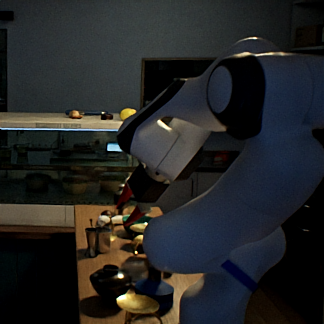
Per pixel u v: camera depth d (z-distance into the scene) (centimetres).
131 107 473.3
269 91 71.5
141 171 129.4
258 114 72.3
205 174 427.0
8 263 262.2
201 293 96.7
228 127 76.2
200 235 87.9
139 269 160.5
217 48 461.2
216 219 85.2
